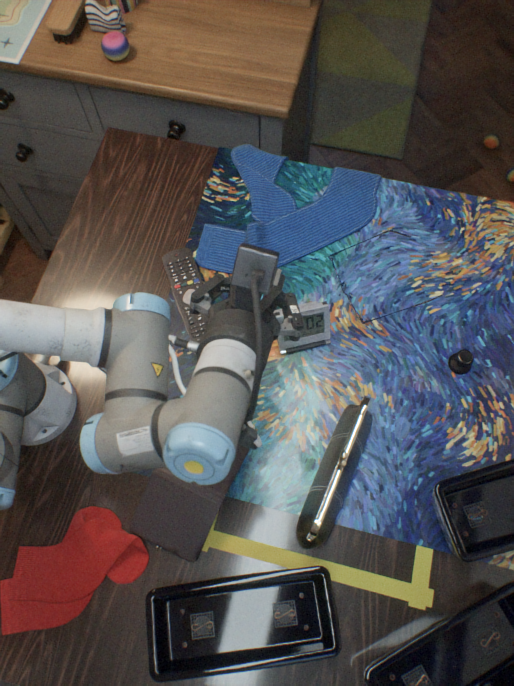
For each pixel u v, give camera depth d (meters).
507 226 1.032
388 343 0.954
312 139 2.145
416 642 0.729
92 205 1.066
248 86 1.099
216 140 1.222
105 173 1.092
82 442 0.578
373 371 0.936
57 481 0.881
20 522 0.860
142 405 0.572
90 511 0.861
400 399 0.918
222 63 1.121
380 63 2.277
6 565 0.838
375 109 2.192
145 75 1.113
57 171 1.473
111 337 0.587
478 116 2.179
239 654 0.775
